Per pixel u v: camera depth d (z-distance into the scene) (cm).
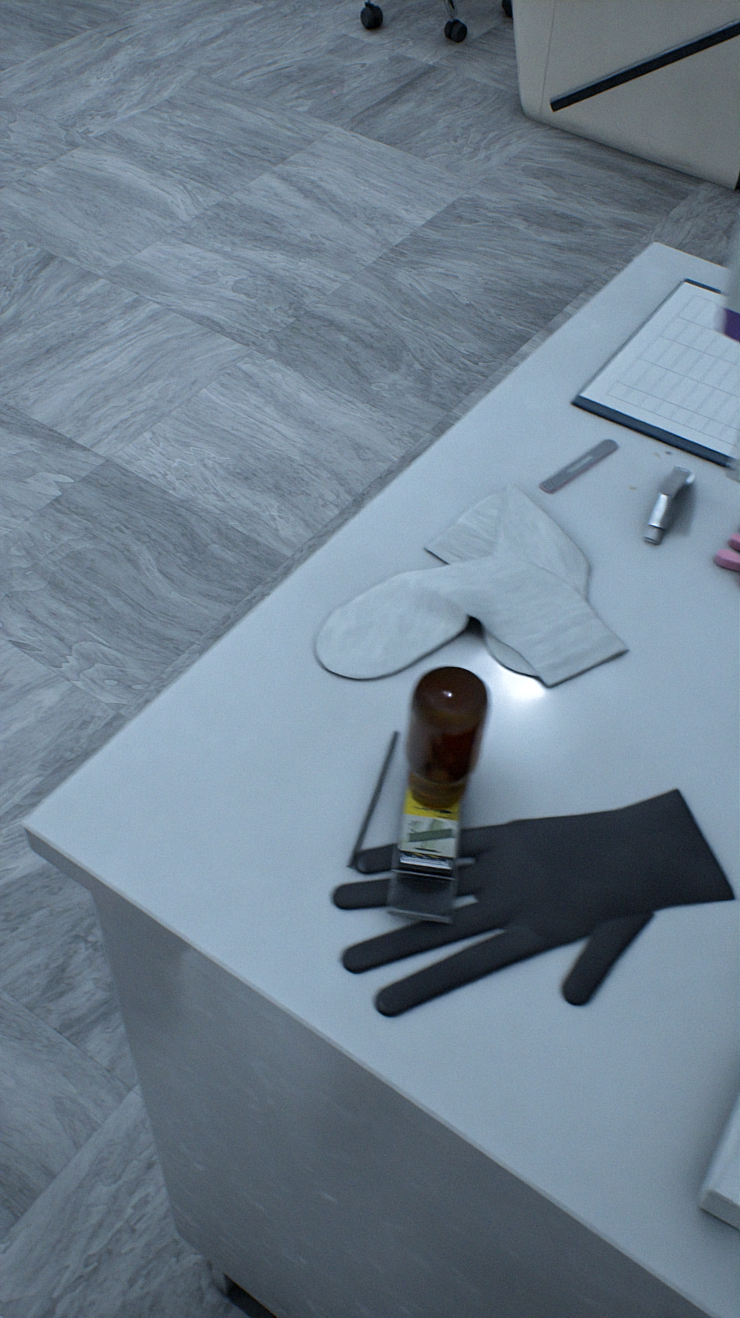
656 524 97.4
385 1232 89.4
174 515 221.4
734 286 32.5
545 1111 68.0
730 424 105.8
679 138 299.1
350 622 90.2
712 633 91.0
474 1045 70.2
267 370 249.2
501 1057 69.8
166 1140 111.8
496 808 80.6
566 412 107.0
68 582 210.1
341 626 90.0
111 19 348.6
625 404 107.1
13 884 172.9
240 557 215.2
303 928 74.6
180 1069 95.2
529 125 317.1
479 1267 81.7
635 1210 64.8
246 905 75.5
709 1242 63.9
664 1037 70.9
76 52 335.1
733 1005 72.3
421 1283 91.7
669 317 115.6
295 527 220.4
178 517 221.1
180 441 234.5
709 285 120.0
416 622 90.4
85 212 284.7
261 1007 73.3
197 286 267.3
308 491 226.6
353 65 335.5
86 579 210.7
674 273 121.2
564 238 283.7
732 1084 69.3
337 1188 89.8
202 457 231.7
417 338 257.6
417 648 88.7
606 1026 71.2
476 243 281.3
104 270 270.0
